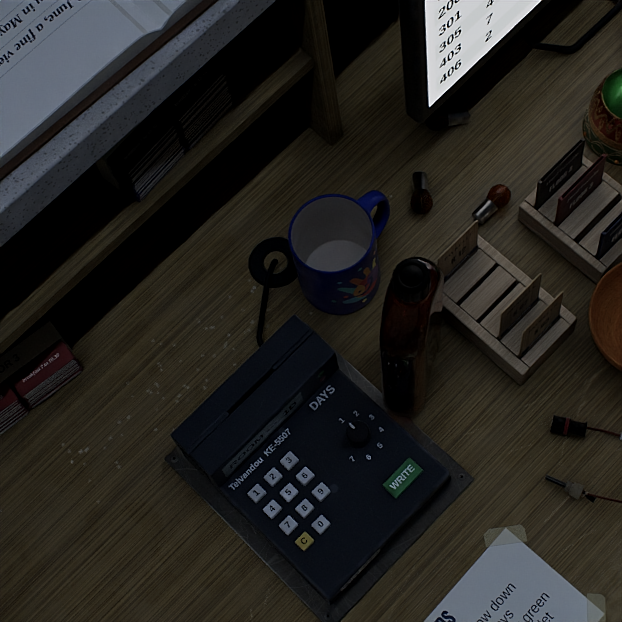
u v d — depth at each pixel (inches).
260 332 50.87
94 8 40.62
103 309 52.35
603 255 49.92
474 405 49.32
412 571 47.20
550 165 52.81
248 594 47.47
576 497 47.23
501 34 49.57
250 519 47.41
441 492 48.07
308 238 50.91
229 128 47.62
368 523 46.90
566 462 48.15
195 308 51.97
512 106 54.01
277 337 48.09
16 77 40.08
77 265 46.12
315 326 51.17
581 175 48.92
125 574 48.19
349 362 50.47
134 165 44.98
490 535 47.41
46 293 45.83
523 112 53.85
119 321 52.08
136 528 48.81
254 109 47.82
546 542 47.12
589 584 46.41
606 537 46.97
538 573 46.69
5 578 48.58
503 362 48.89
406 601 46.81
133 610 47.66
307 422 48.56
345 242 52.04
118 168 45.02
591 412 48.77
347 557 46.51
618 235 49.59
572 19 55.31
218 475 46.92
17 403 49.84
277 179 53.80
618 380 49.14
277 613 47.10
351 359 50.50
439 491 47.96
